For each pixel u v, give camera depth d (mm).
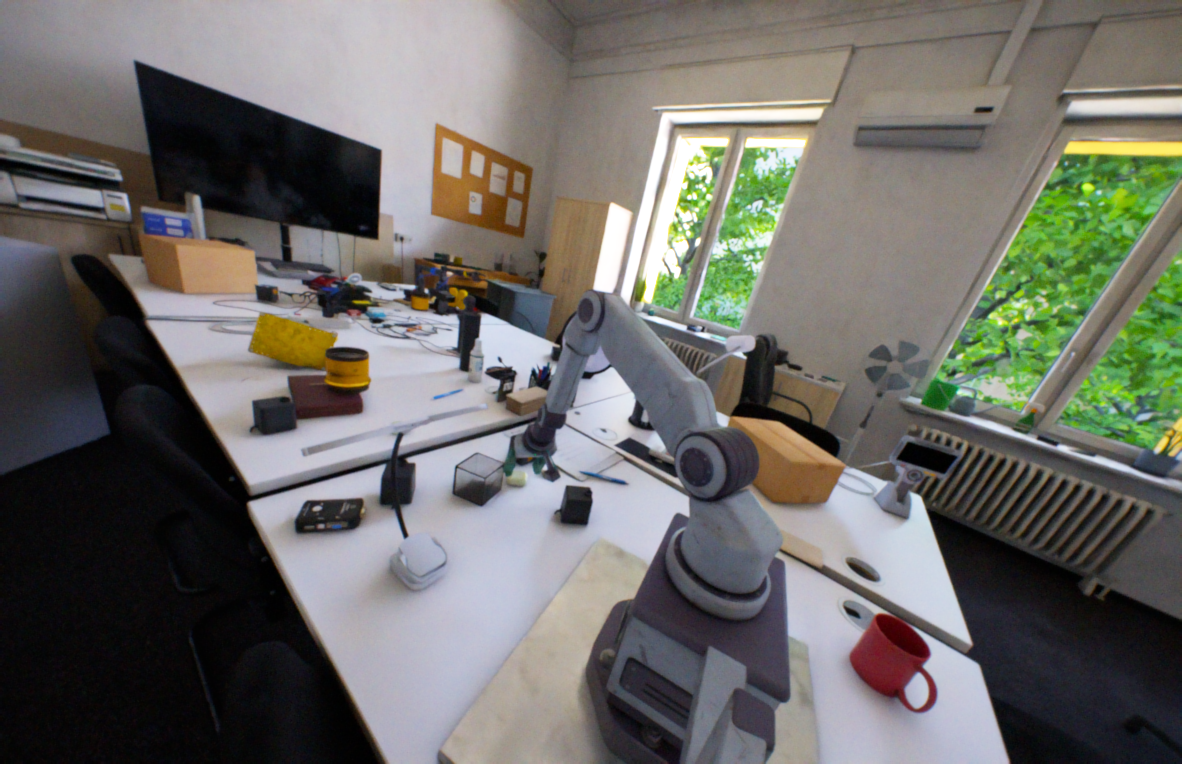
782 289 3255
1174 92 1949
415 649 508
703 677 330
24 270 1353
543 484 931
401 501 748
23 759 790
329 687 479
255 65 2466
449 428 1032
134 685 939
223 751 324
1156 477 2208
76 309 1992
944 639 764
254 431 827
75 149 2076
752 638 378
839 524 1061
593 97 4104
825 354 3132
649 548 801
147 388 777
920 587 875
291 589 554
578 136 4302
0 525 1232
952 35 2403
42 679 912
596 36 3907
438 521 736
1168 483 2126
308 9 2551
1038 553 2545
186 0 2175
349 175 2738
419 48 3104
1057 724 1435
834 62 2722
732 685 329
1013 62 2284
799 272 3156
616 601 636
